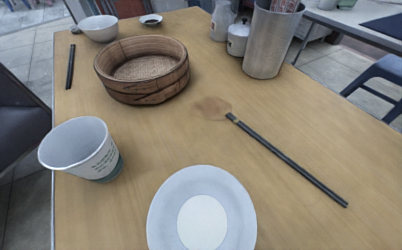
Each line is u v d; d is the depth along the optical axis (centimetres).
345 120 33.7
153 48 44.8
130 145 29.7
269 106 36.1
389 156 28.6
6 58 181.0
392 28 61.3
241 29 43.8
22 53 187.8
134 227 21.8
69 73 42.5
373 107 136.7
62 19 250.8
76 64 46.0
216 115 34.3
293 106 36.1
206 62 47.0
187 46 52.8
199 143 30.0
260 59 38.2
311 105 36.3
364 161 28.0
